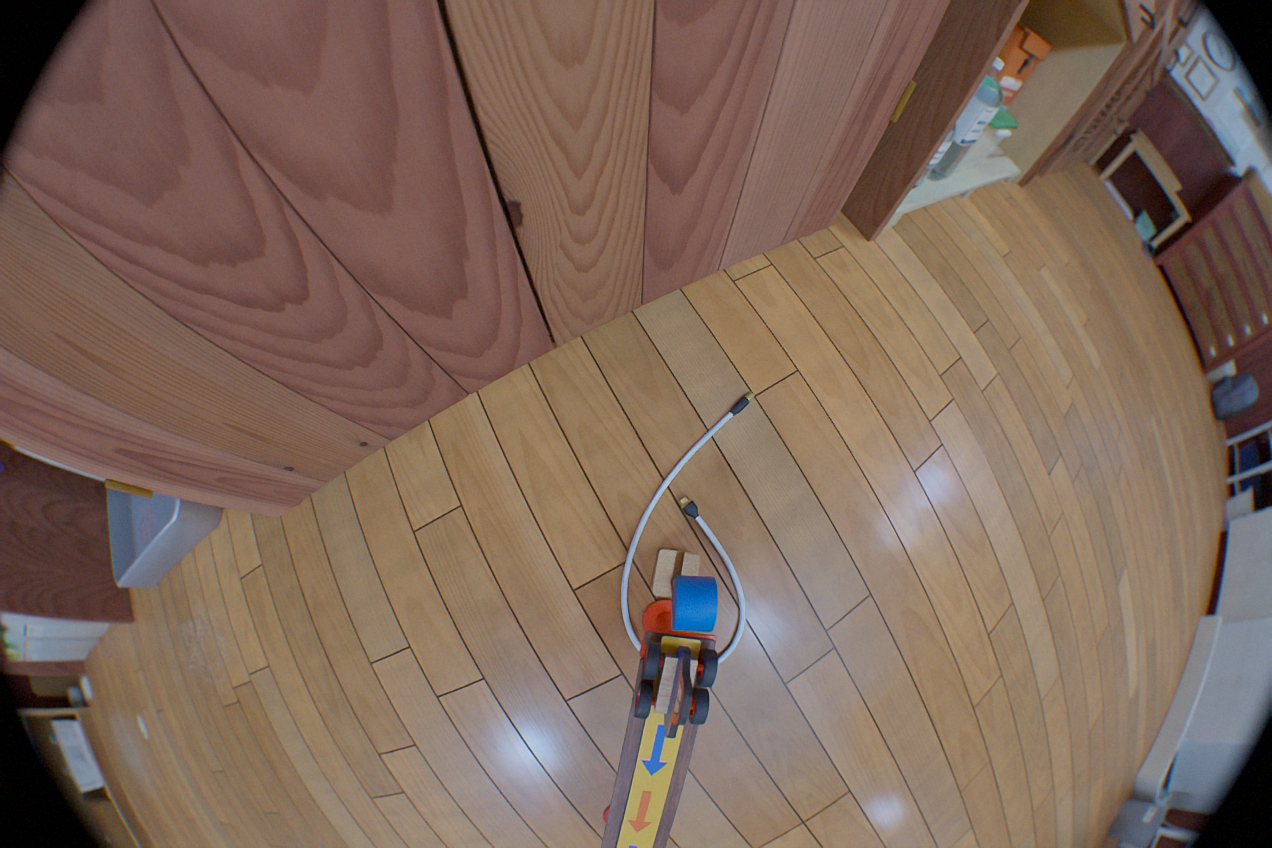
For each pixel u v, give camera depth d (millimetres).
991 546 426
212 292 131
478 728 350
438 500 431
